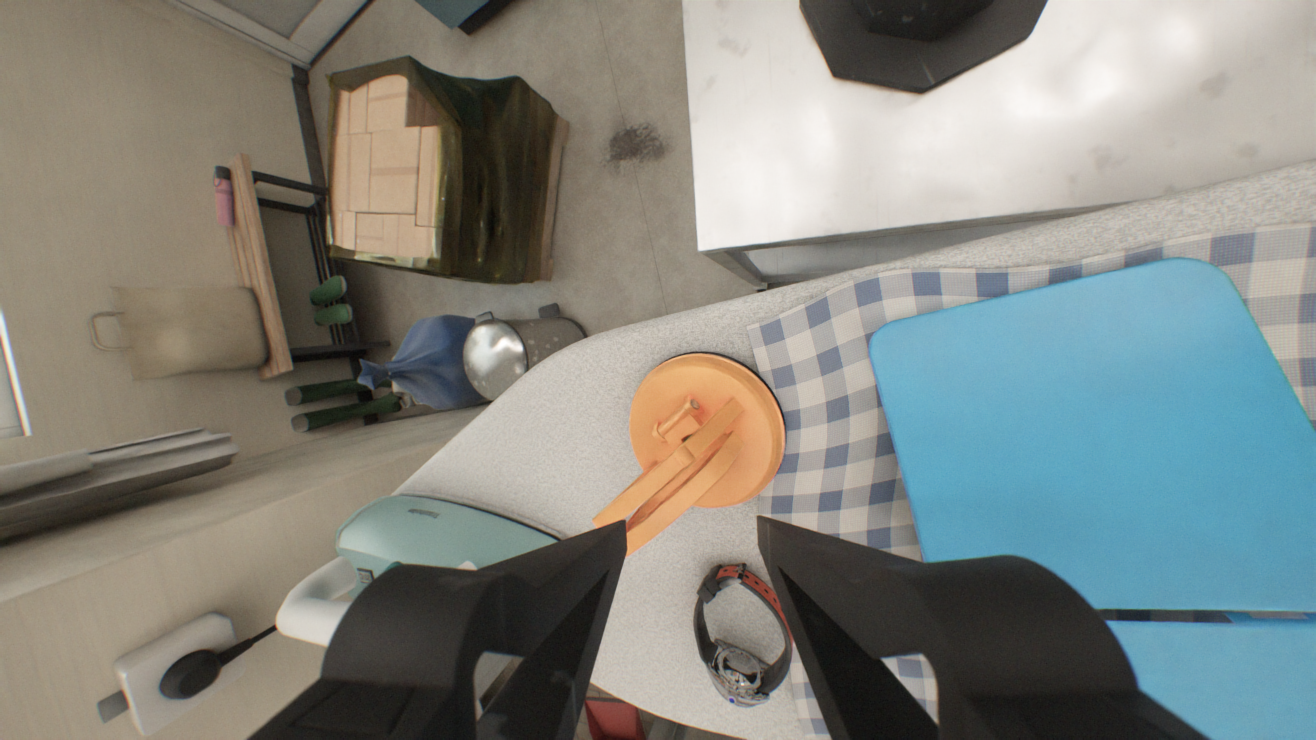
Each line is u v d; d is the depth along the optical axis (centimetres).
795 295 23.3
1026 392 17.1
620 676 32.6
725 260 48.2
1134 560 14.4
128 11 129.6
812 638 7.3
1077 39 26.5
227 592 38.9
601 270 127.1
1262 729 14.4
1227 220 15.2
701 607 27.1
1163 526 14.2
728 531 26.8
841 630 7.4
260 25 156.7
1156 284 15.5
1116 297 16.1
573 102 124.0
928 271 20.0
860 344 22.0
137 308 113.1
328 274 181.6
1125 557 14.6
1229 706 14.4
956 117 30.3
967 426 17.9
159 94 134.5
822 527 24.0
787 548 8.4
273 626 37.5
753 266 70.6
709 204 39.7
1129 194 26.5
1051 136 27.9
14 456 95.3
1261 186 14.7
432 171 92.2
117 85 124.7
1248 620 13.0
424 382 116.9
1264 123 23.2
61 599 29.5
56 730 28.0
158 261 128.0
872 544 22.9
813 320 22.7
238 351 131.3
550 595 6.3
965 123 30.1
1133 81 25.6
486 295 149.4
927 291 20.2
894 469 22.0
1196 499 13.9
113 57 124.6
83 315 110.6
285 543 44.4
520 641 5.3
